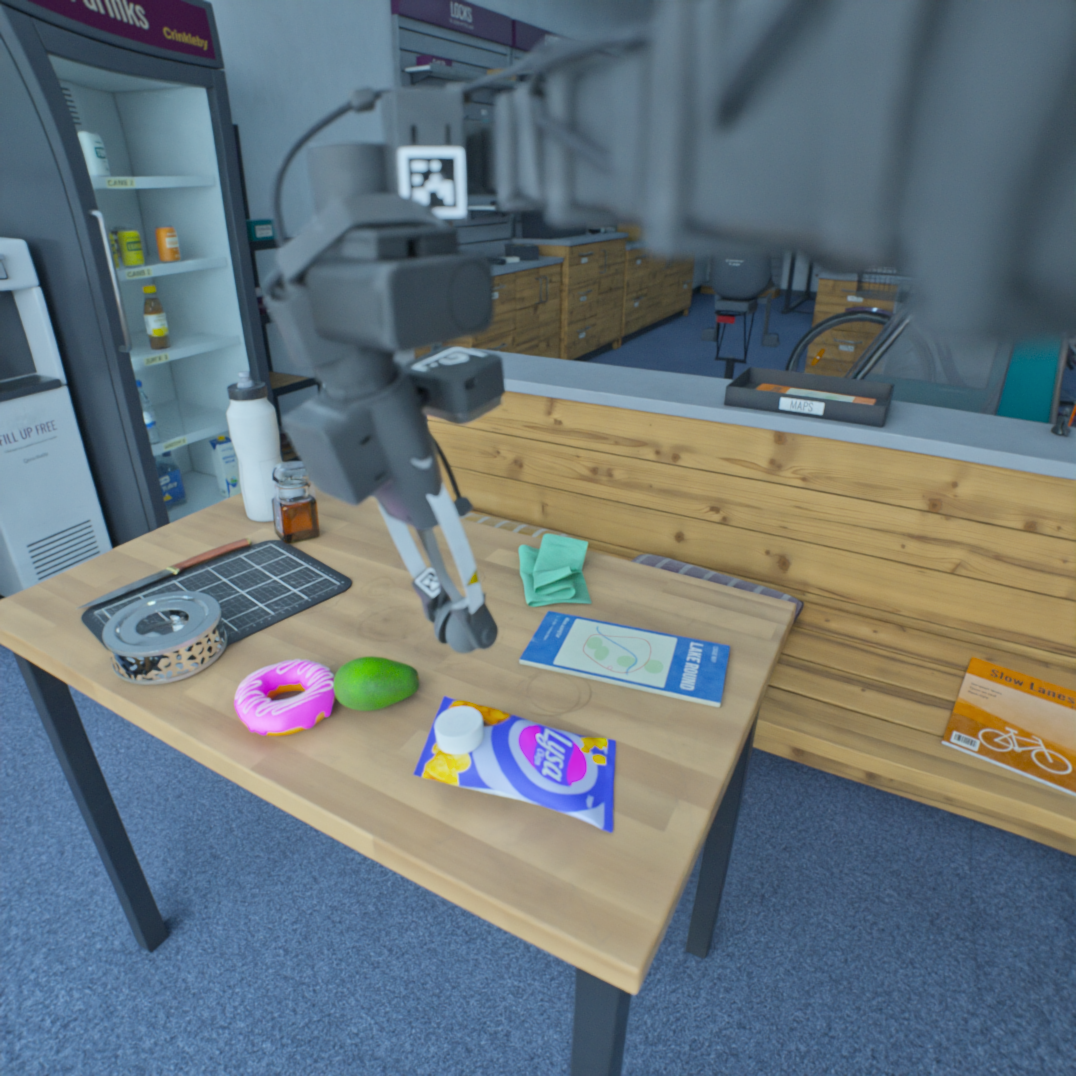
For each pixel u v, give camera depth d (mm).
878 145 91
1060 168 70
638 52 163
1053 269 71
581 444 1603
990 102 69
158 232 2166
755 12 117
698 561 1574
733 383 1446
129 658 820
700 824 614
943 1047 1112
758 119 121
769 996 1169
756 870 1402
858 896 1339
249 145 2915
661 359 5483
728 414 1396
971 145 71
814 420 1330
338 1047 1098
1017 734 1102
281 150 3062
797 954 1236
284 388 2950
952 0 83
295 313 331
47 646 845
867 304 4316
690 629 882
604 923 530
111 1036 1127
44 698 967
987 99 69
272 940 1262
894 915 1299
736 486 1460
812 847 1448
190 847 1444
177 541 1100
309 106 3133
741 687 781
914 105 88
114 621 811
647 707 751
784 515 1434
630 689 777
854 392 1463
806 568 1456
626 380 1604
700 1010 1151
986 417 1360
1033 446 1209
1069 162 69
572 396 1552
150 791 1579
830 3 100
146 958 1227
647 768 673
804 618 1421
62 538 2239
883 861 1410
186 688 779
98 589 968
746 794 1582
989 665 1266
